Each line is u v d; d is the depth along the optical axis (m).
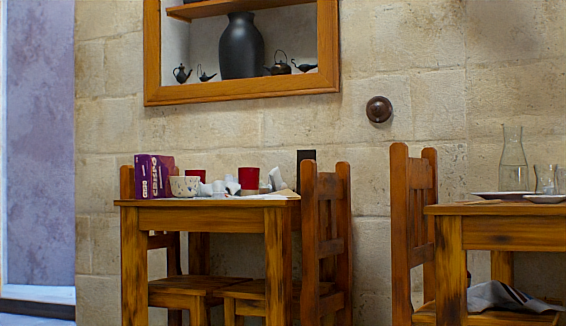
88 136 3.349
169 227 2.505
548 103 2.422
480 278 2.513
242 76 3.015
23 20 4.711
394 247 2.014
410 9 2.652
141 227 2.561
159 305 2.616
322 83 2.785
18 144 4.702
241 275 2.957
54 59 4.654
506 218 1.714
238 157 2.975
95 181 3.324
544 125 2.427
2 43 4.711
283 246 2.293
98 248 3.308
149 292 2.637
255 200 2.314
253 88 2.924
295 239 2.848
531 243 1.687
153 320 3.155
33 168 4.667
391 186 2.022
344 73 2.768
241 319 2.781
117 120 3.271
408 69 2.652
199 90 3.044
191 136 3.084
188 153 3.090
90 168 3.340
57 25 4.644
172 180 2.490
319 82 2.791
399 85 2.665
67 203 4.594
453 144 2.569
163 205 2.479
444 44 2.591
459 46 2.566
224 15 3.279
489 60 2.516
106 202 3.292
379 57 2.703
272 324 2.299
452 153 2.569
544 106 2.428
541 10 2.438
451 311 1.758
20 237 4.673
